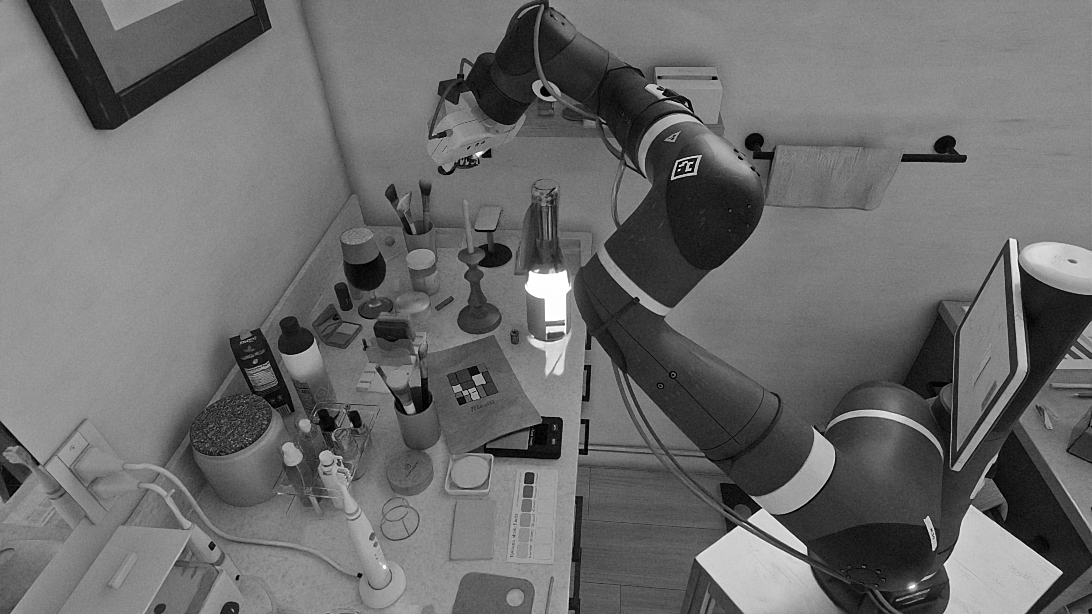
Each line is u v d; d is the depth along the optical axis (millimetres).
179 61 814
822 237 1396
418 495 902
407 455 929
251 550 842
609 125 846
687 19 1128
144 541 669
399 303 1200
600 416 1872
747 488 666
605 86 896
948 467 767
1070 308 594
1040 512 1137
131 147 769
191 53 837
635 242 612
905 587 663
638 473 1989
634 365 641
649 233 604
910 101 1185
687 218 582
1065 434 1160
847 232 1382
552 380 1076
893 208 1333
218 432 847
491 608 769
